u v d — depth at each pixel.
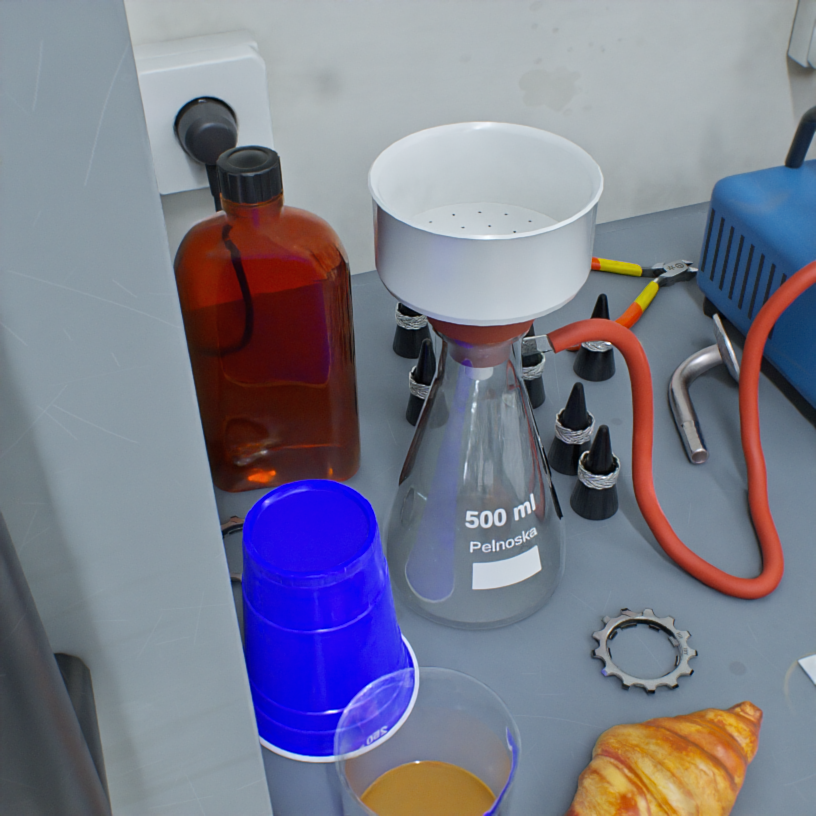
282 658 0.501
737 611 0.596
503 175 0.519
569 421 0.659
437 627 0.591
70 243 0.179
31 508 0.210
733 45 0.837
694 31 0.818
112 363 0.196
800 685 0.560
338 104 0.759
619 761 0.492
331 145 0.777
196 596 0.240
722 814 0.479
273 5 0.702
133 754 0.267
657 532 0.616
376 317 0.806
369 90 0.760
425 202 0.522
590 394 0.736
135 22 0.680
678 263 0.837
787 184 0.734
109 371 0.196
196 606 0.242
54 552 0.218
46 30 0.157
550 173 0.505
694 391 0.737
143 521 0.221
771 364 0.757
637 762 0.486
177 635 0.245
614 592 0.608
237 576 0.614
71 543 0.218
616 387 0.741
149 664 0.248
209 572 0.237
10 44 0.157
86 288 0.185
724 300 0.764
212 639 0.250
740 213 0.723
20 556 0.216
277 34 0.714
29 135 0.166
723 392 0.735
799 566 0.619
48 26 0.157
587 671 0.568
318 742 0.529
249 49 0.678
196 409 0.209
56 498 0.210
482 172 0.520
